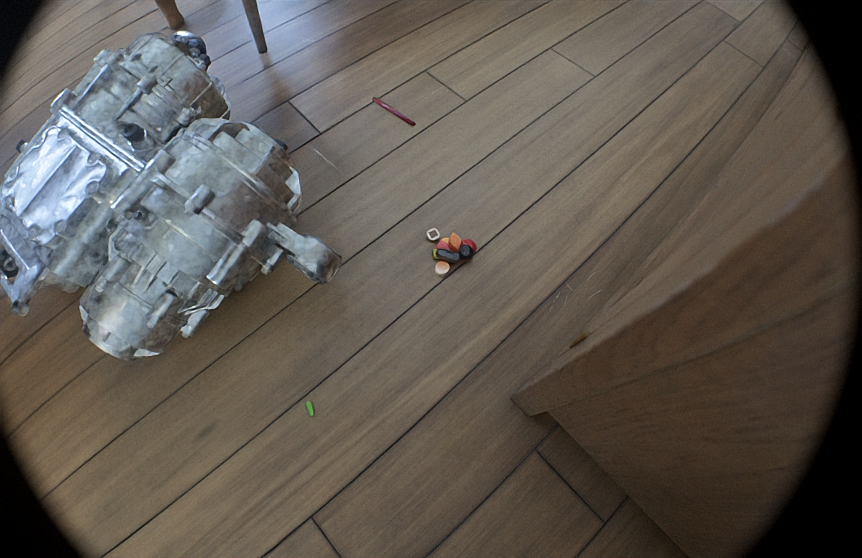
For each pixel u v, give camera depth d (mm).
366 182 795
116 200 475
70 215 470
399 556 507
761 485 228
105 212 500
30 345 647
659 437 309
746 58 981
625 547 499
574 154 818
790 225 128
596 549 501
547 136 841
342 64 965
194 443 576
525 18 1044
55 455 559
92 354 641
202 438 580
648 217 744
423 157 821
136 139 522
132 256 489
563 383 394
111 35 1095
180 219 491
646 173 793
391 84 926
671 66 953
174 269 508
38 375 621
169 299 509
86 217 492
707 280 176
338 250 725
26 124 932
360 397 607
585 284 684
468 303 673
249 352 642
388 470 559
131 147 540
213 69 978
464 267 704
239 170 524
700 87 917
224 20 1084
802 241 126
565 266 701
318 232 744
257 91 930
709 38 1017
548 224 741
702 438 259
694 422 256
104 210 500
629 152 819
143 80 573
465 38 1003
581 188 778
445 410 596
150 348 526
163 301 506
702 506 315
